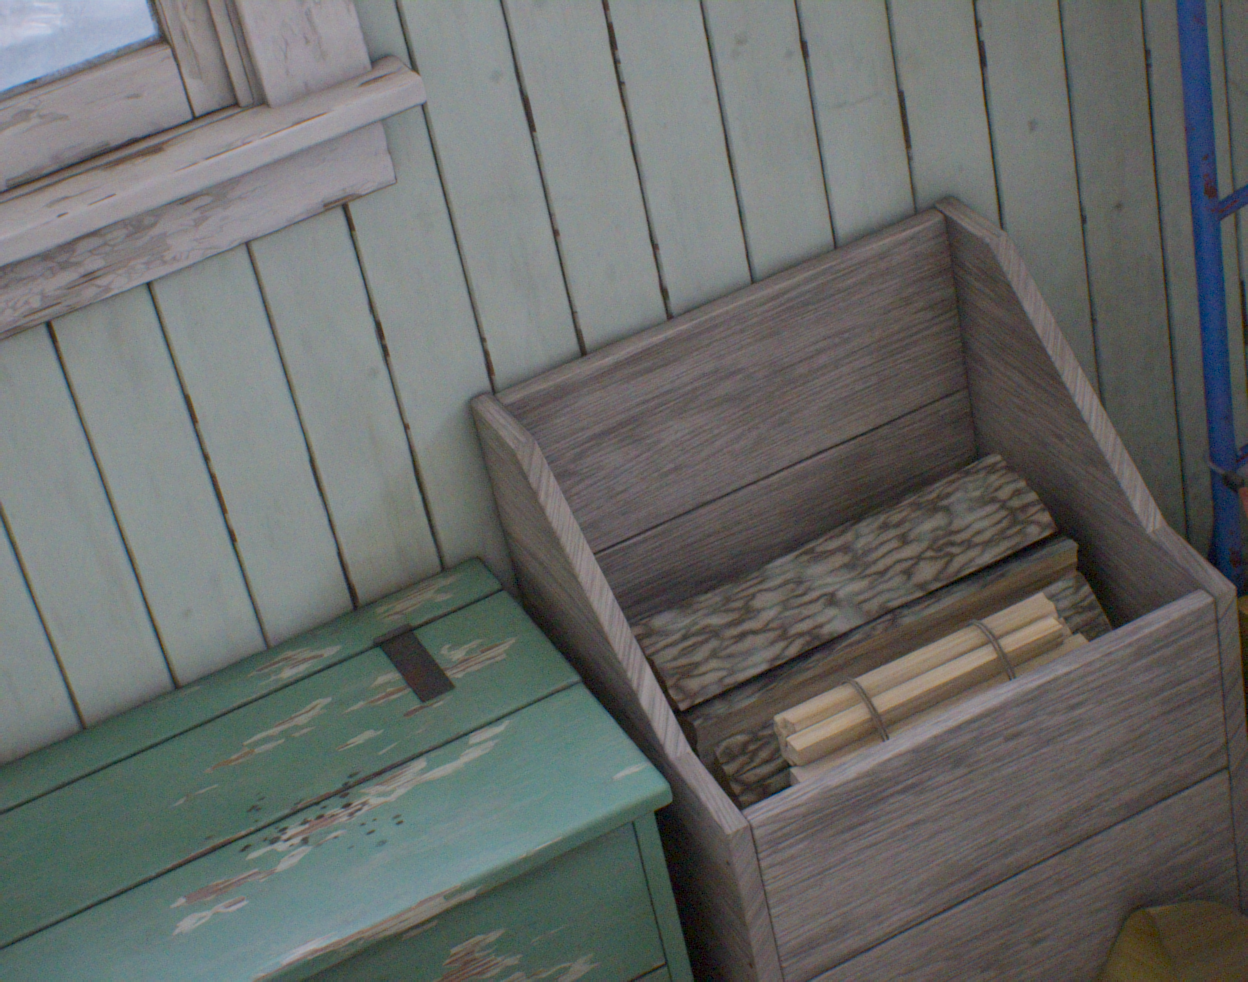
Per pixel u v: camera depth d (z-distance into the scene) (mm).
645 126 2426
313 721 2390
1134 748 2441
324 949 2155
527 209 2411
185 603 2434
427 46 2296
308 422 2408
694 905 2458
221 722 2413
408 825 2255
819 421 2630
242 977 2143
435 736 2342
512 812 2244
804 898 2339
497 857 2203
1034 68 2590
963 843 2397
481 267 2416
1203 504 2953
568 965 2320
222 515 2414
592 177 2425
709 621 2478
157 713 2440
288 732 2384
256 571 2452
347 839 2255
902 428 2680
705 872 2376
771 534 2666
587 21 2353
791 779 2333
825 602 2493
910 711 2351
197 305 2308
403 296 2395
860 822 2328
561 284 2462
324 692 2421
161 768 2375
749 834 2275
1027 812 2416
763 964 2351
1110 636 2384
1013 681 2359
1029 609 2407
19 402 2274
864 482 2689
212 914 2210
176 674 2464
